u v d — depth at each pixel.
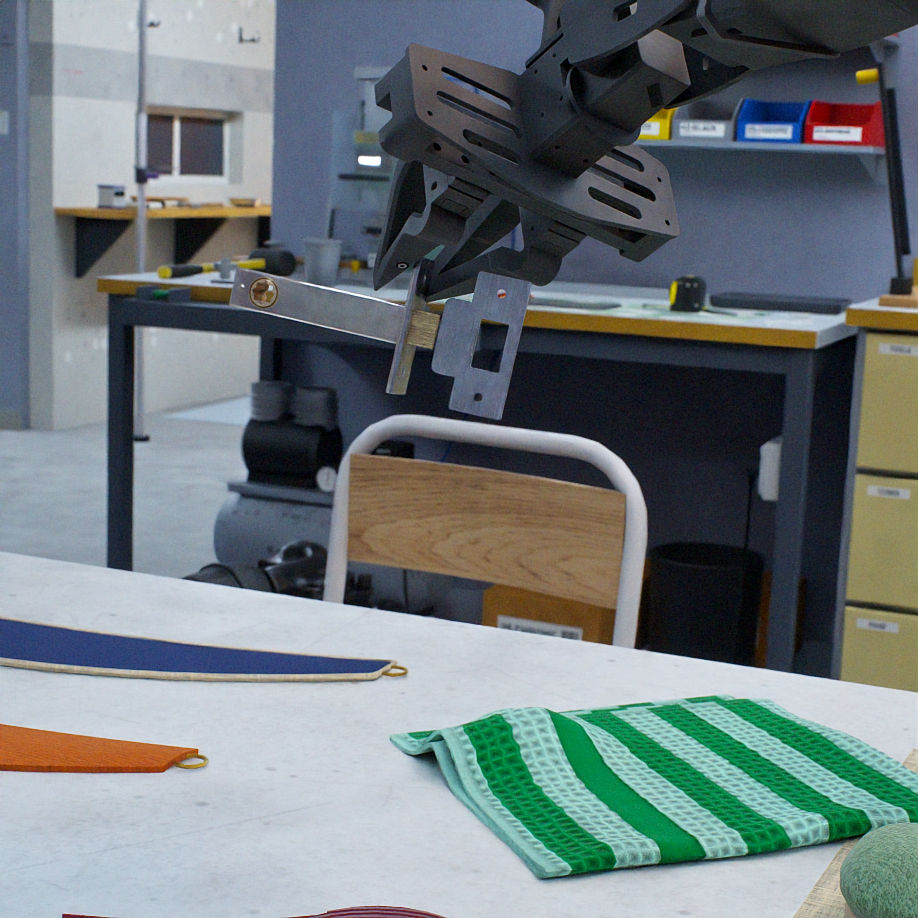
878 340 2.894
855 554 2.960
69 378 6.960
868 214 3.489
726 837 0.857
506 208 0.803
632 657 1.202
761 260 3.591
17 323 6.827
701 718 1.043
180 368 7.693
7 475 5.952
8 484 5.795
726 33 0.633
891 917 0.747
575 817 0.876
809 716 1.087
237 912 0.774
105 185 6.769
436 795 0.926
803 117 3.312
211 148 7.894
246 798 0.911
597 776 0.934
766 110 3.511
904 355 2.880
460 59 0.735
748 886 0.824
